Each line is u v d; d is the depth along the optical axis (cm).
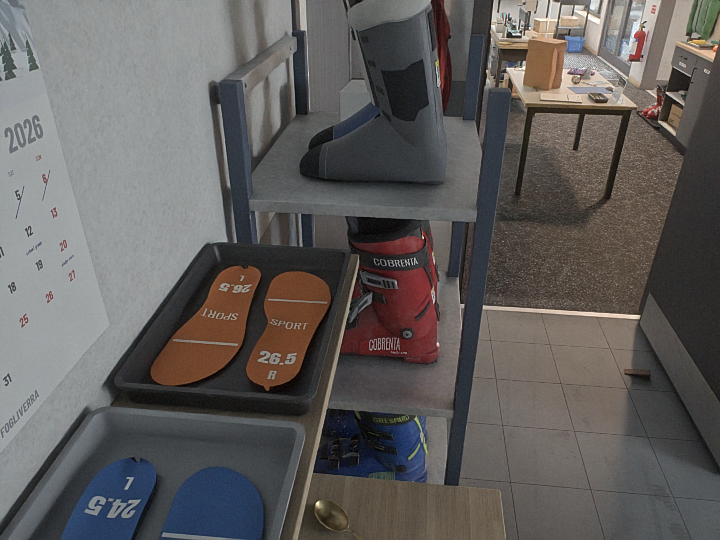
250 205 97.8
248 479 55.7
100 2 58.4
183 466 57.0
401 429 139.4
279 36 129.9
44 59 50.3
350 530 109.4
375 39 89.9
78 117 55.8
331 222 279.4
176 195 79.5
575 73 508.8
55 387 54.2
